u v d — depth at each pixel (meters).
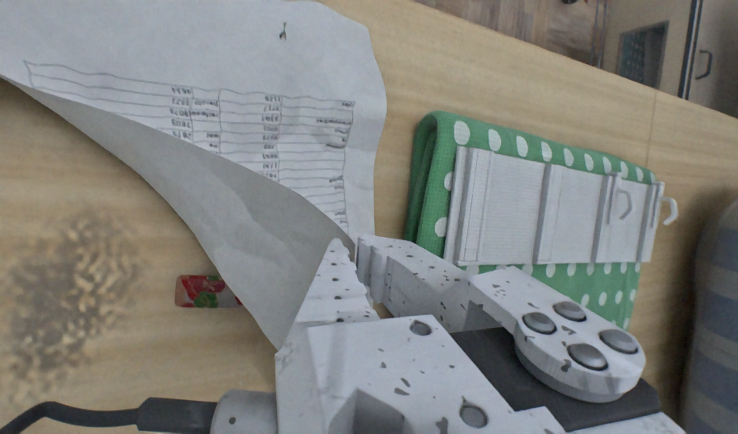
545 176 0.300
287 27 0.209
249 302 0.192
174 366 0.224
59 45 0.164
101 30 0.174
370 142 0.261
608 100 0.414
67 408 0.069
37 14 0.155
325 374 0.061
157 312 0.216
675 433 0.061
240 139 0.223
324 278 0.104
